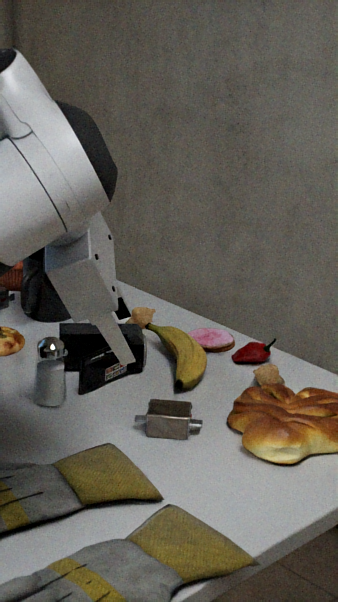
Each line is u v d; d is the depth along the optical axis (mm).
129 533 1151
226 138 2451
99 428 1350
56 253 1105
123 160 2704
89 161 940
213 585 1090
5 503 1156
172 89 2533
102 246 1151
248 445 1299
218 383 1478
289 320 2444
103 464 1239
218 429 1363
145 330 1624
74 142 939
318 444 1303
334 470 1288
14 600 1033
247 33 2342
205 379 1487
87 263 1089
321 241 2330
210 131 2480
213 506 1206
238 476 1265
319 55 2225
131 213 2729
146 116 2613
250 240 2471
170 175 2602
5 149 945
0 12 2843
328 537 2452
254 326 2523
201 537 1125
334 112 2231
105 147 962
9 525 1134
